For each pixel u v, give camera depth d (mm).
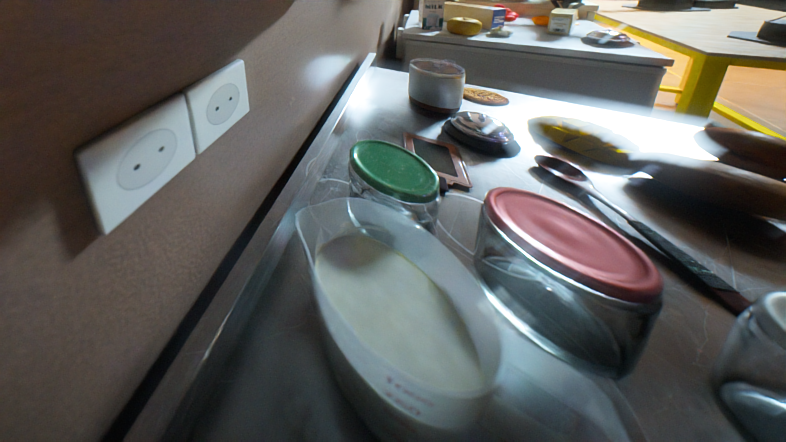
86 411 156
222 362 201
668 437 162
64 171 138
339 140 449
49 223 134
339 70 567
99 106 151
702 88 764
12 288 123
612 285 168
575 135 392
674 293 225
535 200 228
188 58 205
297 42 375
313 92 442
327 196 345
